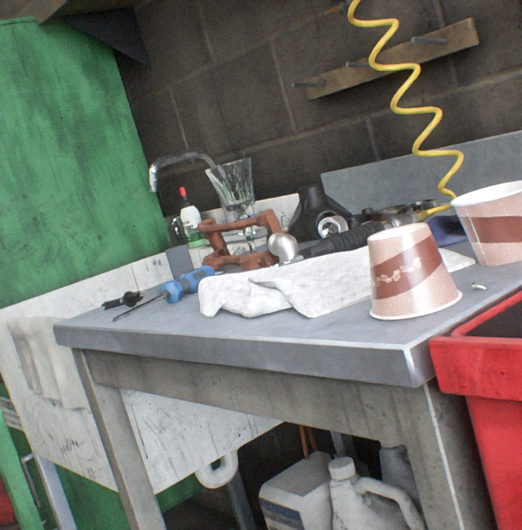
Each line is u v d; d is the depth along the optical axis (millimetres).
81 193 1787
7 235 1678
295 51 1445
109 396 1121
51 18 1674
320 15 1369
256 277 830
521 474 524
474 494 592
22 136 1707
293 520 1530
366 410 635
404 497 1246
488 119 1165
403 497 1247
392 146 1333
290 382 710
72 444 1393
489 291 627
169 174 1950
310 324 686
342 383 649
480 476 597
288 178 1581
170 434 1258
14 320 1386
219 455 1318
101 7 1702
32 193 1716
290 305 767
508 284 632
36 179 1723
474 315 593
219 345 751
